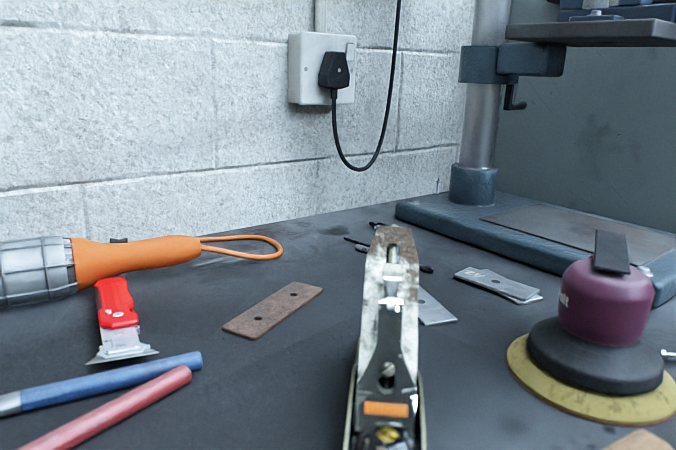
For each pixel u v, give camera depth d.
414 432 0.352
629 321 0.410
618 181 0.970
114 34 0.666
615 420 0.395
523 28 0.694
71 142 0.667
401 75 1.002
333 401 0.414
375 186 1.035
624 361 0.415
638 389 0.406
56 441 0.339
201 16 0.730
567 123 1.032
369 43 0.932
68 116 0.657
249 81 0.802
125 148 0.712
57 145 0.657
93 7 0.642
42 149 0.648
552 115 1.055
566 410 0.409
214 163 0.803
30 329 0.507
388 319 0.391
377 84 0.968
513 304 0.601
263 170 0.861
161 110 0.729
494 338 0.521
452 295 0.619
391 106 1.005
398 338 0.384
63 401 0.394
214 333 0.512
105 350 0.449
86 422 0.357
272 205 0.890
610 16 0.626
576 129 1.019
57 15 0.620
